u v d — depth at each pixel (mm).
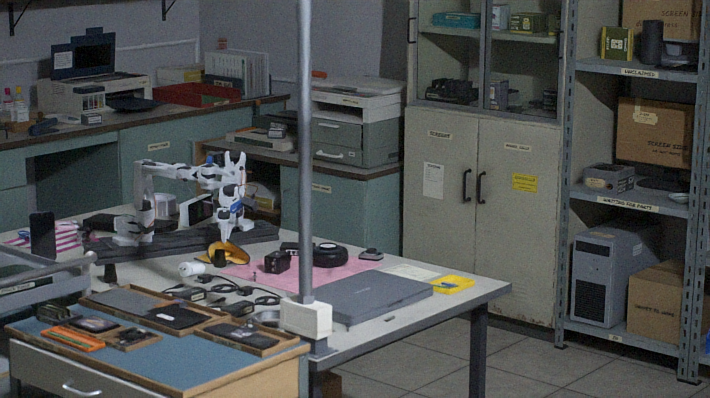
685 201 4806
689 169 4995
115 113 5959
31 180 6221
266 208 5995
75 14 6264
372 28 6116
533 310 5233
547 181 5077
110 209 4334
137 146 5835
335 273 3628
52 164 6114
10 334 3039
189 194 6128
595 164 5083
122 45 6515
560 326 5168
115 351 2882
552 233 5106
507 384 4824
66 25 6234
